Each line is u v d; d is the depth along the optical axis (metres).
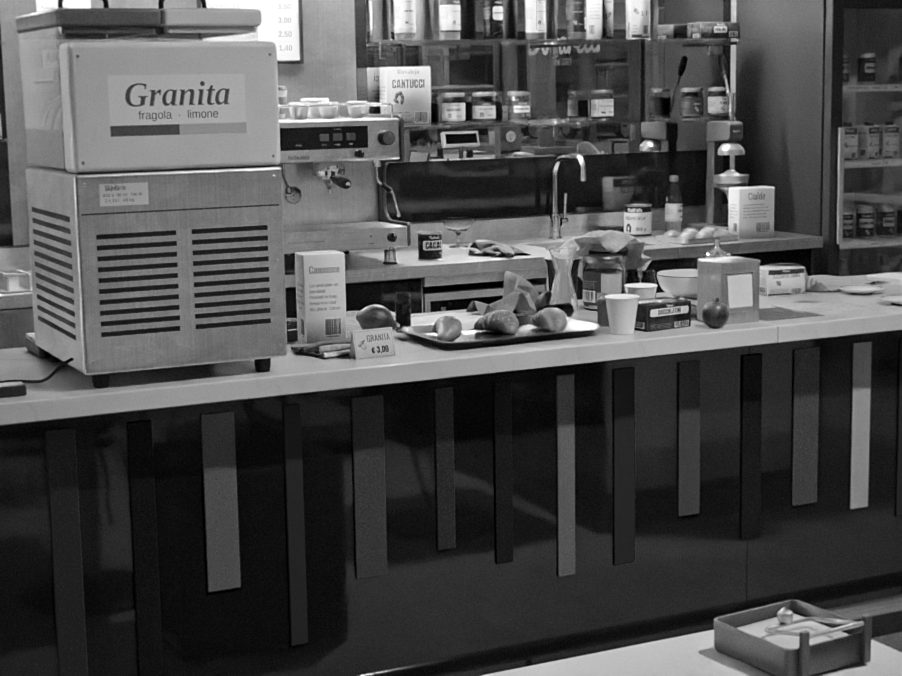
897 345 3.932
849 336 3.862
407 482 3.385
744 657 2.019
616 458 3.603
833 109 5.825
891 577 4.021
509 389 3.459
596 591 3.633
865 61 6.037
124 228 2.968
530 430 3.502
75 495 3.067
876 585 4.002
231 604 3.244
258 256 3.090
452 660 3.489
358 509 3.336
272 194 3.087
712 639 2.114
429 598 3.444
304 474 3.279
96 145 2.926
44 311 3.228
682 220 6.271
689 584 3.746
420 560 3.423
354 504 3.333
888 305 3.921
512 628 3.547
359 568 3.355
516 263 5.317
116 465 3.102
